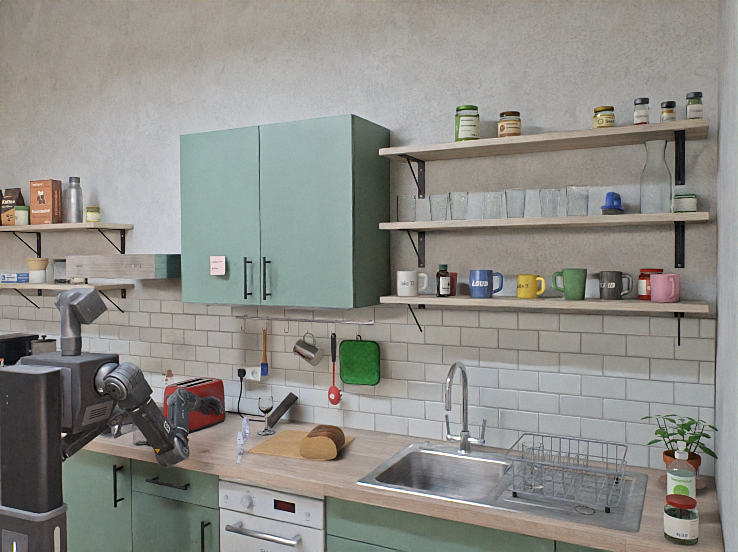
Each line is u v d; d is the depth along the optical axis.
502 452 2.347
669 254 2.123
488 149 2.244
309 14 2.743
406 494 1.938
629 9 2.161
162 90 3.141
